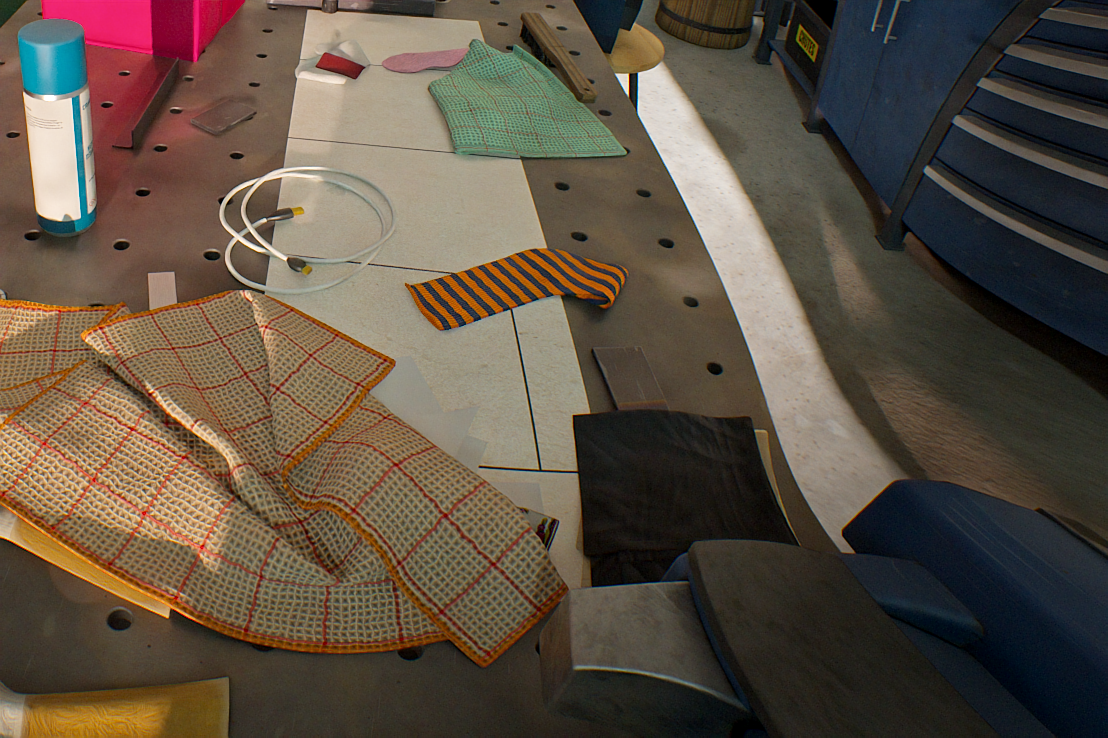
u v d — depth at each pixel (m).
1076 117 1.699
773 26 3.197
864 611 0.389
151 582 0.550
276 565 0.551
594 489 0.618
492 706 0.462
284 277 0.854
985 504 0.399
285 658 0.512
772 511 0.556
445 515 0.574
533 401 0.712
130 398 0.681
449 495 0.585
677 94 3.030
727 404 0.691
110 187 0.997
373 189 0.995
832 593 0.393
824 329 1.880
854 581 0.399
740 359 0.741
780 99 3.001
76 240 0.908
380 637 0.522
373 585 0.558
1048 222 1.755
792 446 1.563
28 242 0.904
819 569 0.401
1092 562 0.389
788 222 2.309
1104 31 1.721
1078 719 0.377
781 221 2.316
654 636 0.387
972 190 1.869
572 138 1.103
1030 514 0.401
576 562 0.563
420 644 0.515
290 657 0.513
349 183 1.006
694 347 0.763
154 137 1.100
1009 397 1.707
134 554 0.573
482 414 0.701
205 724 0.457
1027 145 1.767
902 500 0.409
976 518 0.395
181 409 0.666
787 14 3.605
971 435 1.608
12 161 1.045
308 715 0.468
